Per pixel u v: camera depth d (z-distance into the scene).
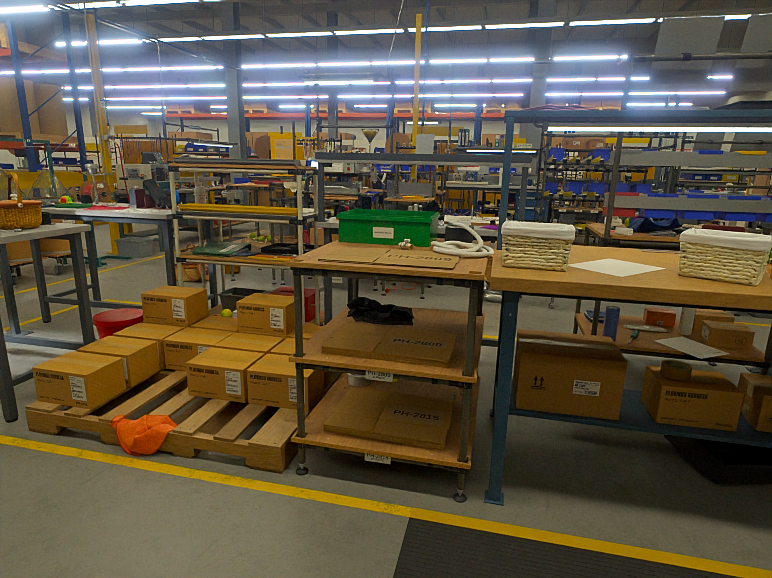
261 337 2.577
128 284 4.780
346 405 2.059
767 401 1.880
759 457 1.869
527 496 1.806
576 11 15.317
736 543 1.599
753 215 2.368
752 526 1.678
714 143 4.583
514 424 2.315
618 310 2.618
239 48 9.582
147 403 2.214
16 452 2.007
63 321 3.645
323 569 1.460
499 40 18.968
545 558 1.507
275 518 1.666
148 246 6.195
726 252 1.497
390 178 5.027
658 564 1.494
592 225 2.933
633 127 1.832
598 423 1.959
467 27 7.498
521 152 8.308
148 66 11.399
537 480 1.901
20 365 2.853
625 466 2.004
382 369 1.702
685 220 4.856
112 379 2.225
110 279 4.965
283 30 8.145
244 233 8.445
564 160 4.771
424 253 1.865
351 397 2.132
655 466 2.008
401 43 19.761
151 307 2.770
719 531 1.651
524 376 2.009
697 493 1.844
